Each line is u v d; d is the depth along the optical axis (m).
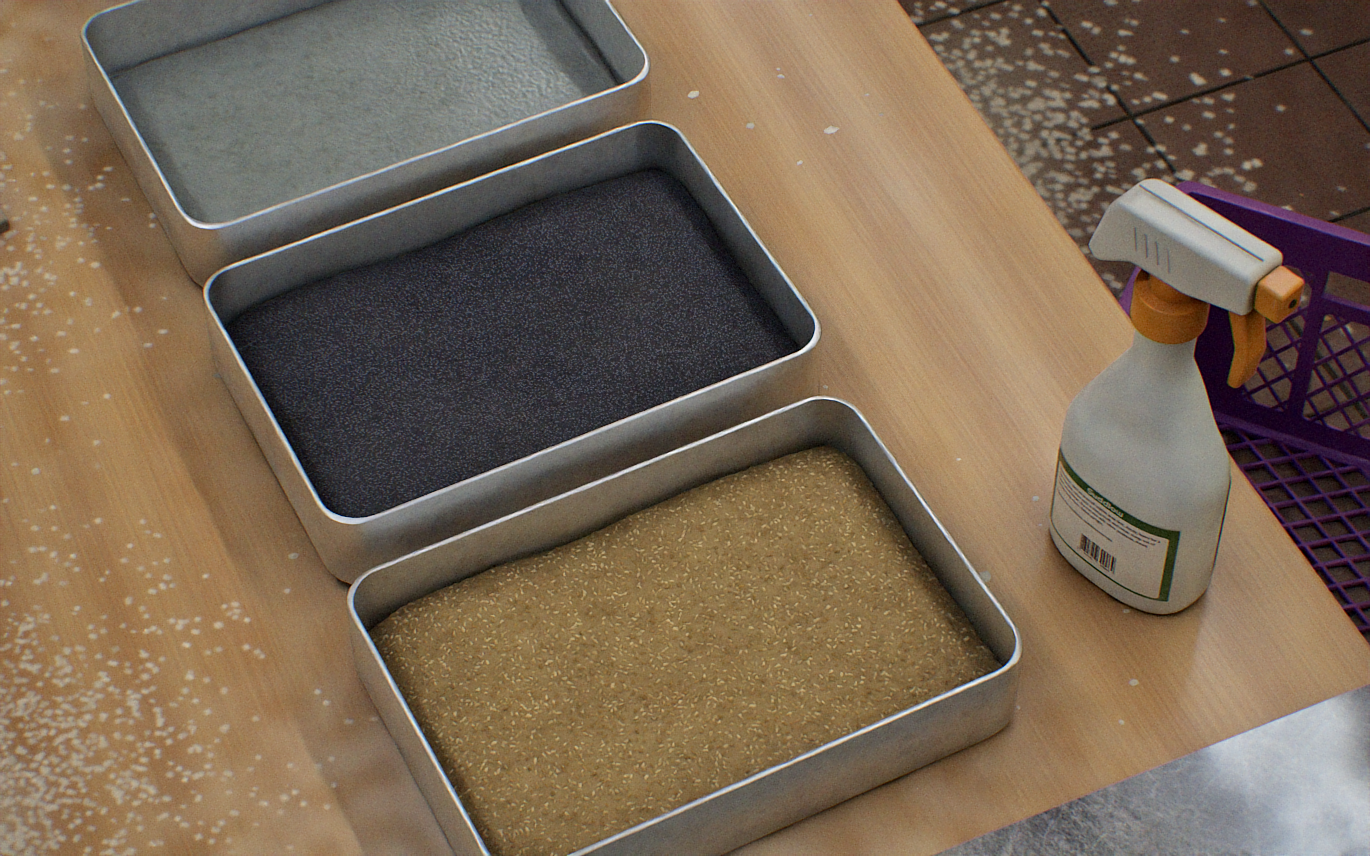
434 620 1.386
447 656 1.375
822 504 1.426
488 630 1.381
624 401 1.470
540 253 1.535
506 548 1.408
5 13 1.691
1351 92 2.982
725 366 1.489
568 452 1.427
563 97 1.635
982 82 2.989
